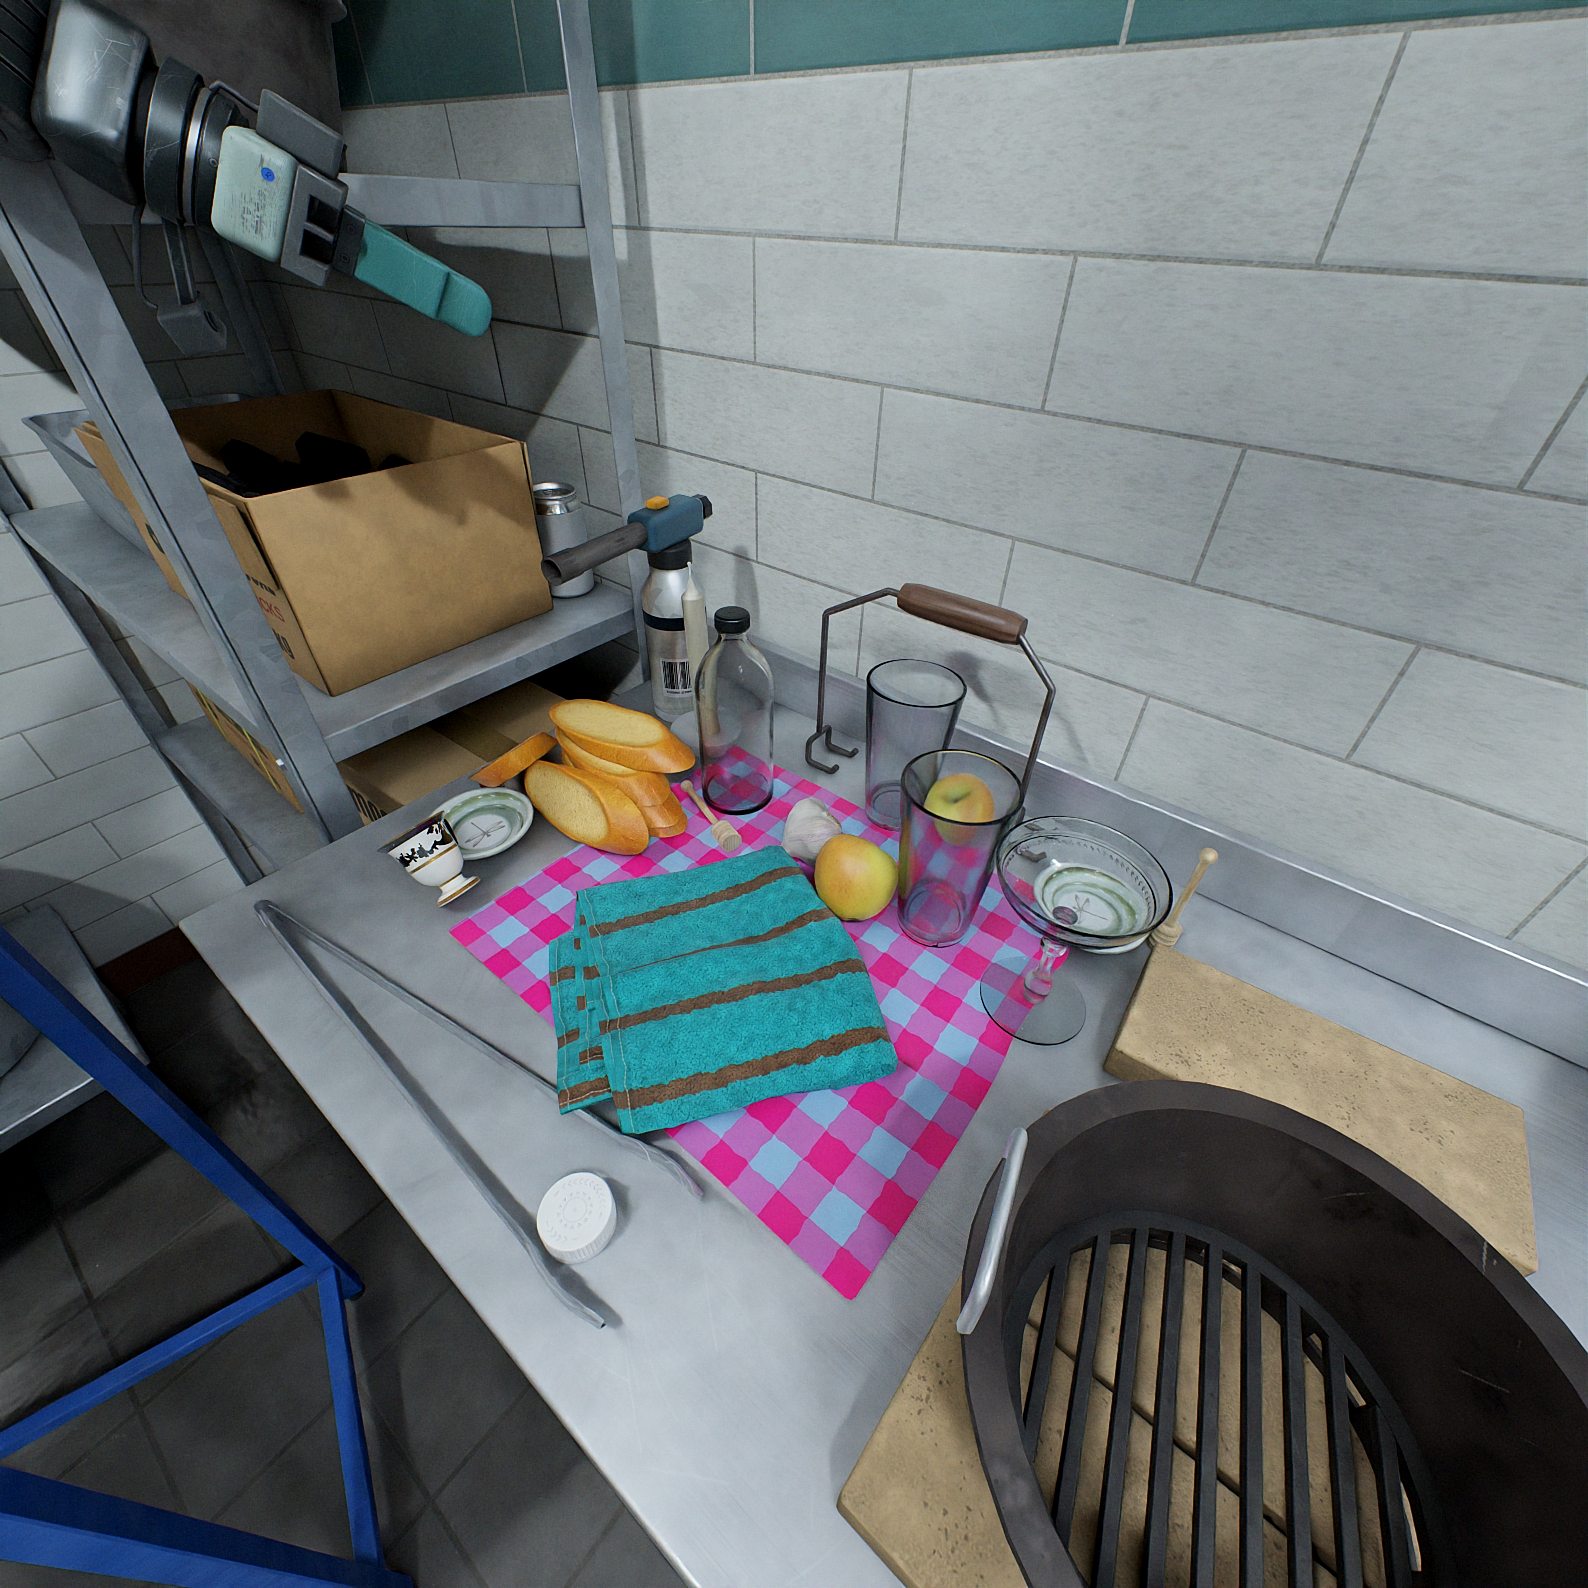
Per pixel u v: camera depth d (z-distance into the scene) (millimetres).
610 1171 448
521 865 652
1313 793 580
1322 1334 344
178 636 802
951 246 551
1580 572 428
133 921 1460
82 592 1200
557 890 628
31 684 1197
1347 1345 337
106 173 358
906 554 706
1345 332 440
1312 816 589
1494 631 464
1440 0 362
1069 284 516
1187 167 448
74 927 1385
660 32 609
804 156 585
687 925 564
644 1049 472
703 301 710
